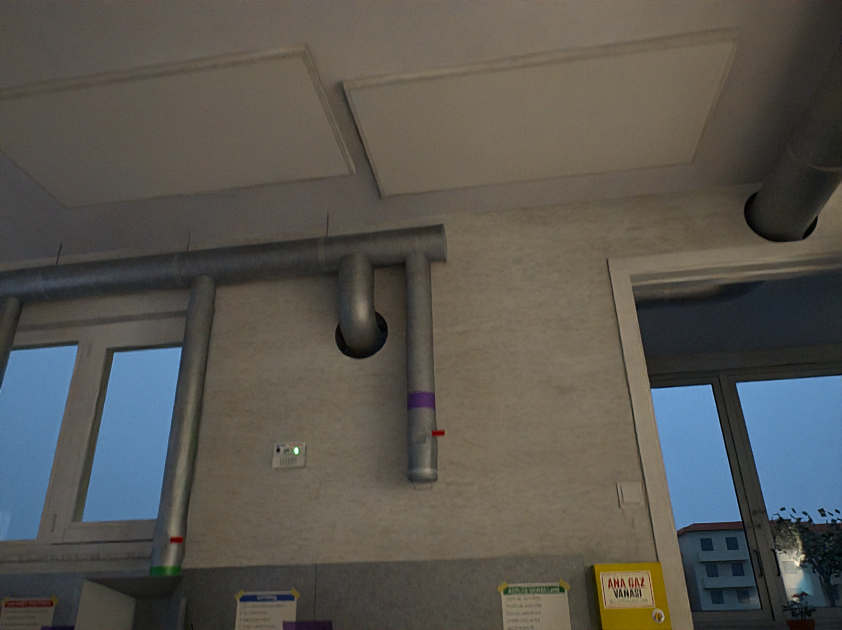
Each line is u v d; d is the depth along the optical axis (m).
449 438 2.312
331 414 2.420
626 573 1.928
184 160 2.292
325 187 2.523
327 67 1.970
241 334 2.626
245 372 2.550
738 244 2.459
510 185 2.540
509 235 2.630
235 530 2.289
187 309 2.717
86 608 1.984
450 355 2.447
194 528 2.315
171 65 1.925
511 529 2.149
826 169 2.055
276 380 2.514
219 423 2.474
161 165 2.314
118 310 2.770
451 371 2.419
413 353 2.314
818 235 2.425
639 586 1.908
